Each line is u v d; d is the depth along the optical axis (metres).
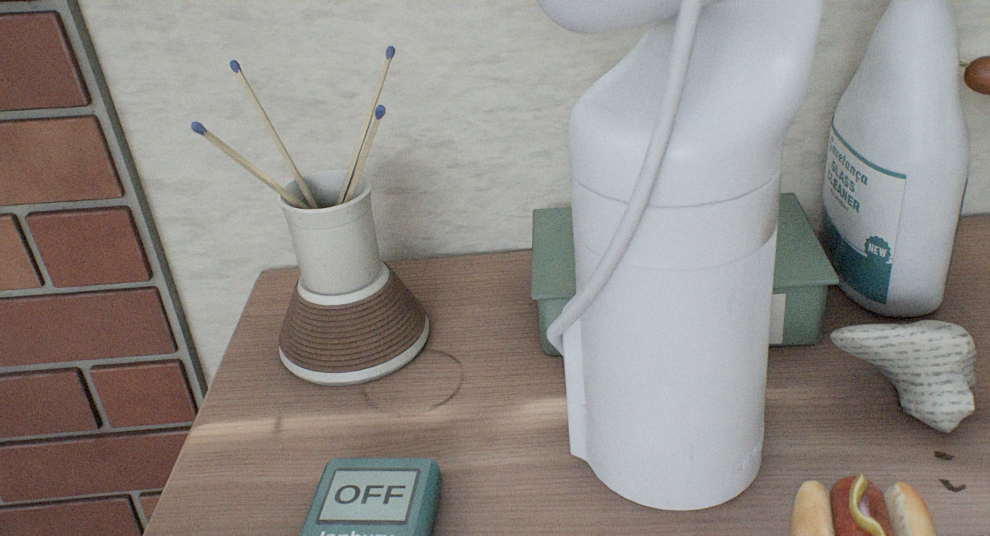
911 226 0.552
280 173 0.694
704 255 0.396
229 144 0.683
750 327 0.427
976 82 0.544
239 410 0.574
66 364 0.771
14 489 0.831
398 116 0.669
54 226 0.695
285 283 0.697
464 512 0.485
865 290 0.590
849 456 0.495
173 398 0.779
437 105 0.664
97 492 0.833
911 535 0.393
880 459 0.492
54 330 0.747
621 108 0.394
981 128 0.670
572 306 0.434
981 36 0.637
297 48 0.645
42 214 0.693
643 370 0.432
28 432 0.798
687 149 0.372
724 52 0.384
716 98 0.377
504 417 0.544
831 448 0.501
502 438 0.529
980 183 0.692
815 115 0.665
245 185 0.700
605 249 0.411
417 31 0.637
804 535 0.408
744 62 0.377
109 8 0.634
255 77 0.656
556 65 0.648
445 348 0.607
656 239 0.393
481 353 0.599
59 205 0.695
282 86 0.659
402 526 0.447
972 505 0.463
